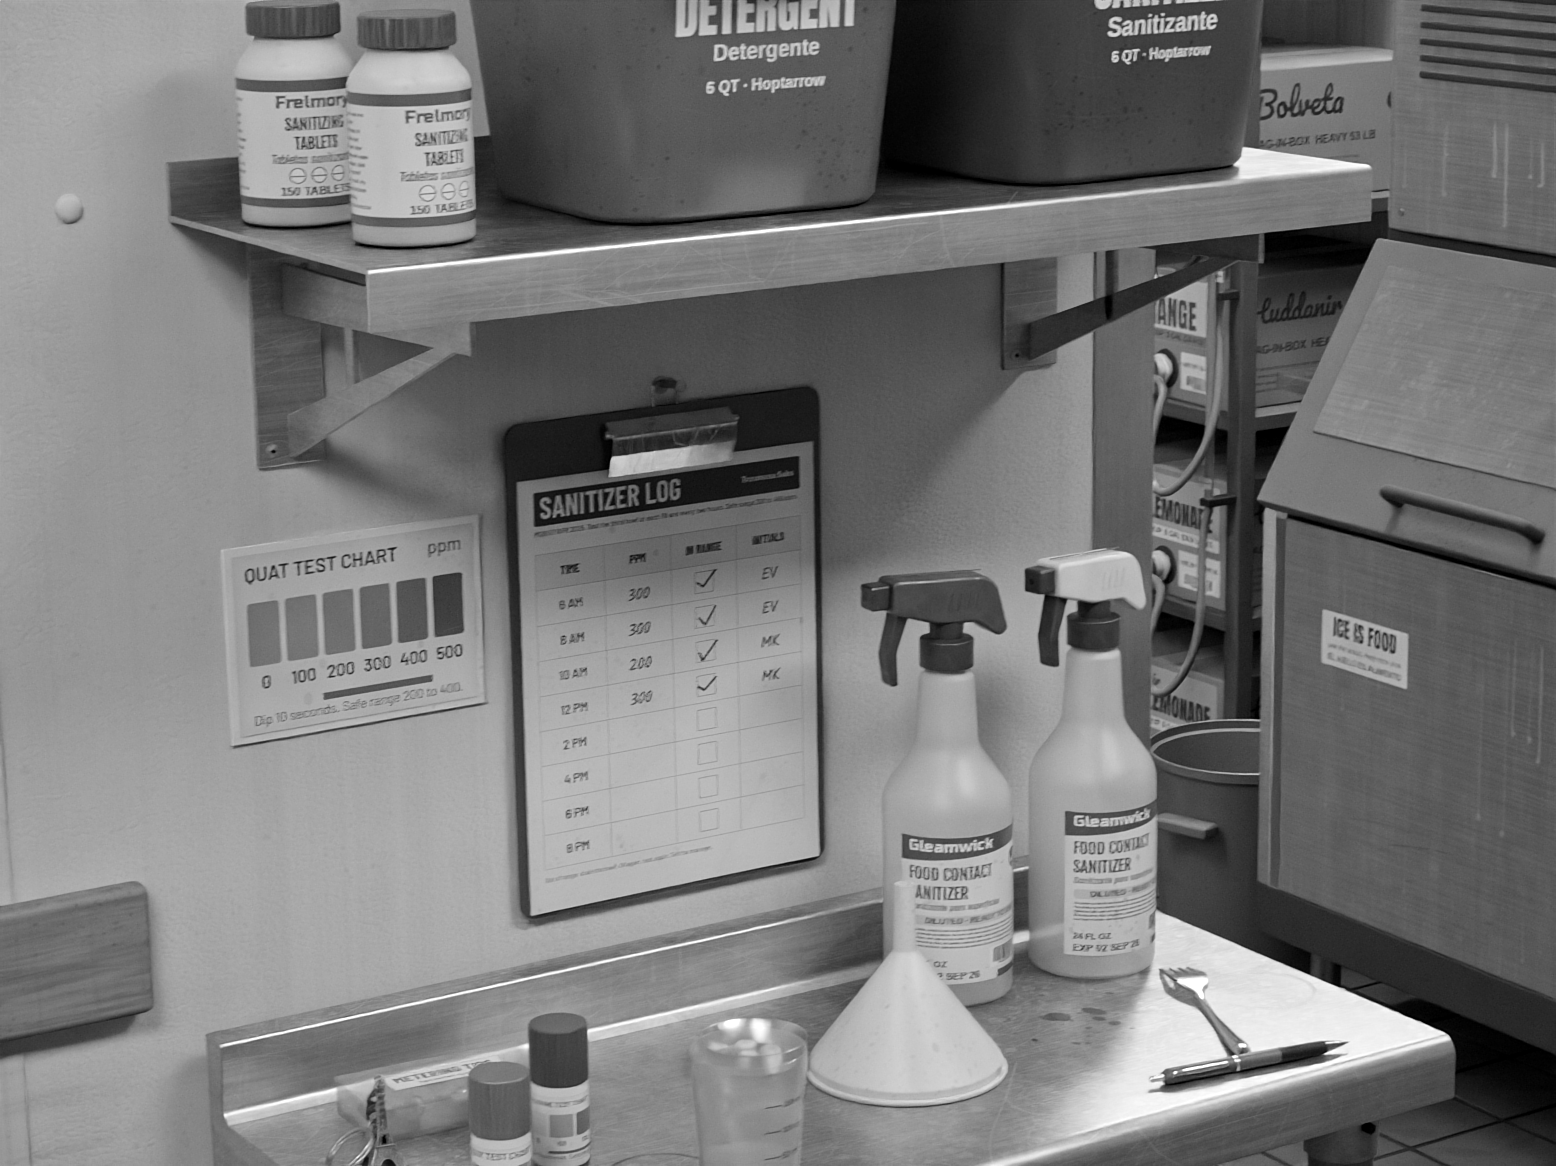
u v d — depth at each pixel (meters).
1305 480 4.604
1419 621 4.462
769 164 2.025
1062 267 2.432
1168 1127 2.162
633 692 2.302
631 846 2.323
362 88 1.918
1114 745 2.369
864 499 2.381
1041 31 2.108
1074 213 2.103
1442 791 4.469
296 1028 2.184
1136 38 2.139
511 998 2.261
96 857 2.132
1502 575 4.329
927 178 2.188
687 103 1.987
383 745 2.222
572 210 2.036
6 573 2.069
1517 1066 4.740
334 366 2.156
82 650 2.103
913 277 2.369
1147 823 2.380
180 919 2.169
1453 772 4.447
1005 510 2.445
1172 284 2.285
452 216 1.934
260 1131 2.155
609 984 2.299
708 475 2.302
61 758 2.108
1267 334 5.303
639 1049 2.279
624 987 2.306
